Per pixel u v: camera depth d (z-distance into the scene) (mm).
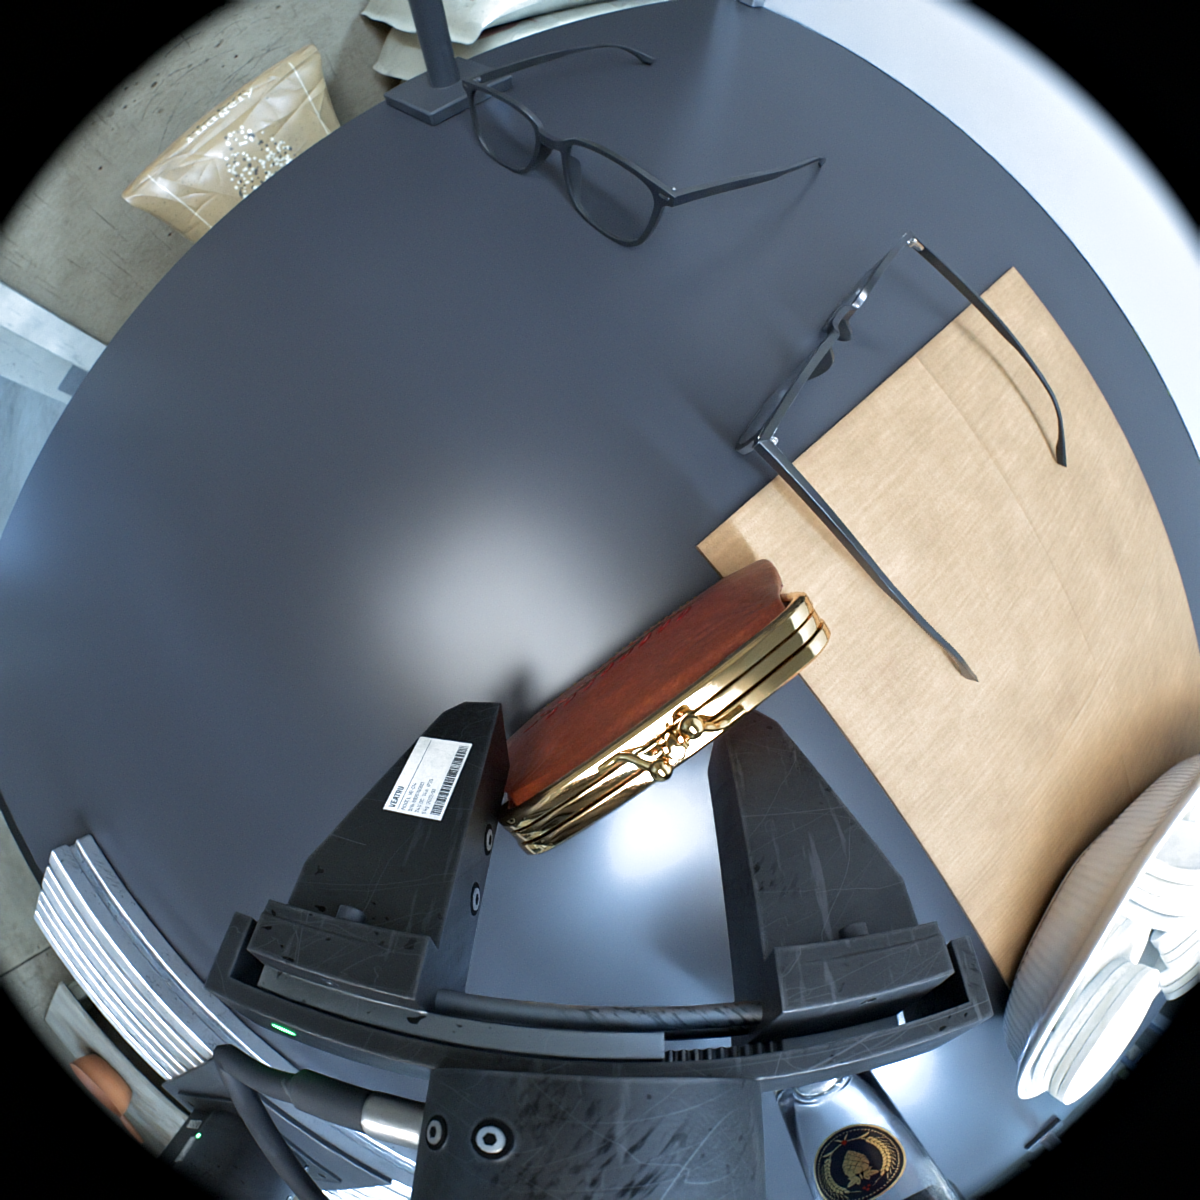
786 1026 68
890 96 213
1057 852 196
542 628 198
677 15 211
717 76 208
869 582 197
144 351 196
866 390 203
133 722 192
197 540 195
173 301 197
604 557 199
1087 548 201
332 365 198
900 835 199
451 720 133
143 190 390
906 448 199
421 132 203
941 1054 196
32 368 620
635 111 206
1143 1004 104
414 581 197
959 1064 196
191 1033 148
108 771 190
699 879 196
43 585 191
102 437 195
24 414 938
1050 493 201
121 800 190
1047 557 200
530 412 200
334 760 194
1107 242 179
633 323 201
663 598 199
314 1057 188
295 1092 51
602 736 133
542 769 136
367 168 201
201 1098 135
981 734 196
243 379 197
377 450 198
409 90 191
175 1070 146
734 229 204
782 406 151
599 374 201
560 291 201
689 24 211
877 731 195
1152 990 106
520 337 200
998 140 194
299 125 501
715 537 196
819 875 91
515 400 200
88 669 191
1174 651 202
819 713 199
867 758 195
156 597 194
